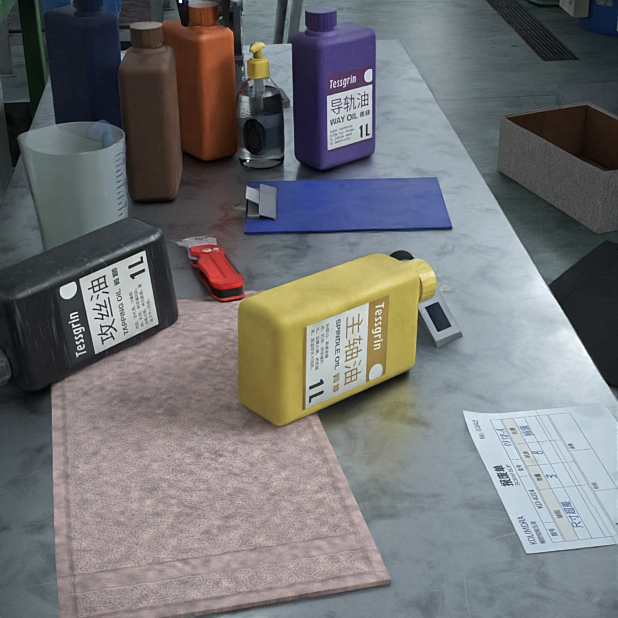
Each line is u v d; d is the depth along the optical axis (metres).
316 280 1.056
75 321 1.104
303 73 1.561
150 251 1.138
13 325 1.067
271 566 0.876
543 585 0.858
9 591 0.863
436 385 1.108
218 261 1.304
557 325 1.207
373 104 1.616
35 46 2.174
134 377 1.122
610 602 0.841
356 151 1.625
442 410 1.069
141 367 1.139
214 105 1.610
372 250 1.377
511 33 5.592
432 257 1.357
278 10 2.908
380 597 0.850
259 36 5.628
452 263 1.342
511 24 5.768
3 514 0.945
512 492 0.957
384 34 5.618
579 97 4.535
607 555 0.887
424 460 1.000
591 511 0.933
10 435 1.046
